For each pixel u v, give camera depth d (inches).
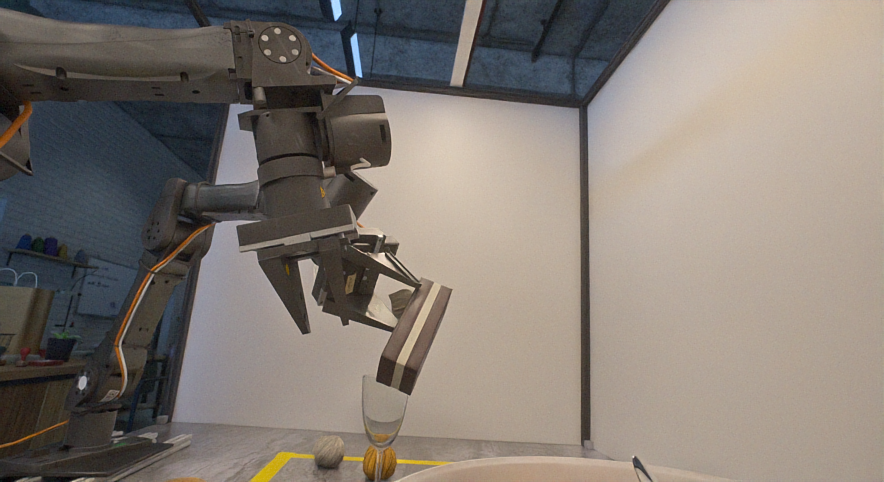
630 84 44.43
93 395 27.99
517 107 55.53
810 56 24.25
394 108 54.28
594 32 131.76
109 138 192.34
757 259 26.51
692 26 34.91
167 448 31.66
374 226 50.91
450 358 48.33
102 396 28.21
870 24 21.40
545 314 50.13
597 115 52.08
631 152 43.13
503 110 55.29
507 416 47.44
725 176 29.80
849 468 20.60
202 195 28.08
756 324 26.19
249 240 15.22
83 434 27.96
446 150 53.57
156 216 28.58
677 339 33.52
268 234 15.30
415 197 52.01
